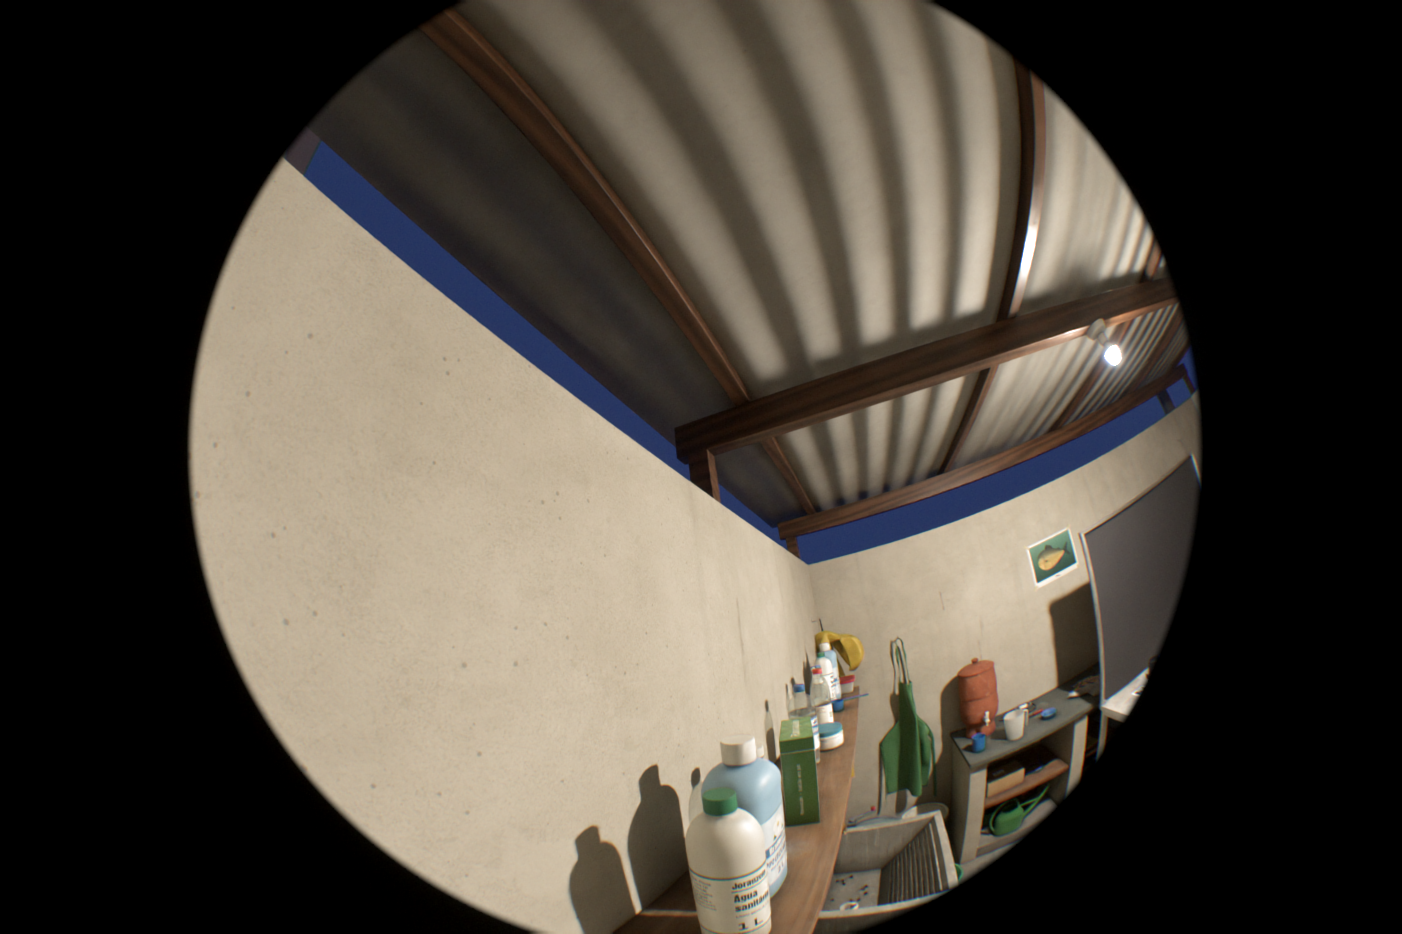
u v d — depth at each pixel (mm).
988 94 262
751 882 160
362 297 205
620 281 739
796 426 1053
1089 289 651
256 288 93
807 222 634
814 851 287
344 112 176
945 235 625
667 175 529
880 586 1981
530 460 384
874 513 2137
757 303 836
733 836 199
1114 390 1310
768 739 754
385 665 158
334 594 143
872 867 581
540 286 712
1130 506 816
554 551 376
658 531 609
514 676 262
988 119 318
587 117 401
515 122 347
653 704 426
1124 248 417
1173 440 895
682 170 523
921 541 1965
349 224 179
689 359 999
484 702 220
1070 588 1273
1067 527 1432
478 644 244
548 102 358
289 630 96
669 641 524
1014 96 231
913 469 1992
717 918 127
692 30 272
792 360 1038
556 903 117
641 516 574
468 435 309
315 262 150
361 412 201
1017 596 1486
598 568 436
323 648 117
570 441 463
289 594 107
